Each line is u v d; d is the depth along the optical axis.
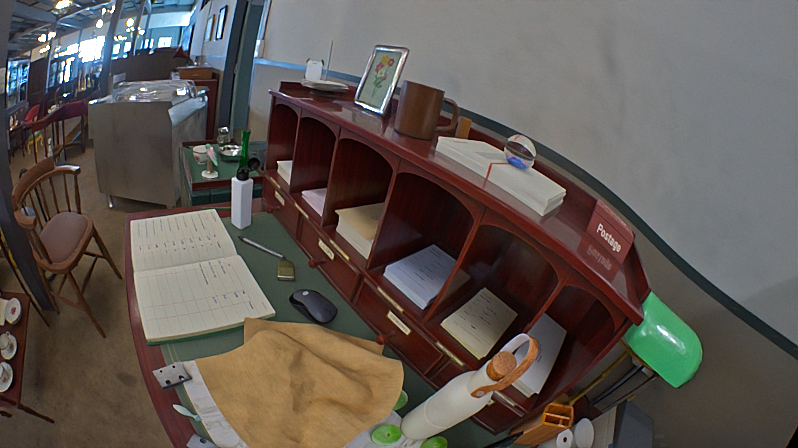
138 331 0.354
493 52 0.511
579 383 0.211
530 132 0.473
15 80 1.366
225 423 0.249
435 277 0.476
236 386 0.324
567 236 0.213
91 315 0.740
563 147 0.400
